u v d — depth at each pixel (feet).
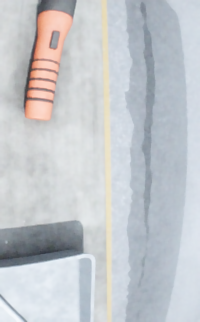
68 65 0.977
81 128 1.044
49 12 0.763
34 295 0.956
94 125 1.079
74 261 1.068
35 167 0.942
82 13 0.980
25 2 0.820
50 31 0.787
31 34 0.864
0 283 0.860
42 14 0.774
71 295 1.075
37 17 0.864
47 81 0.819
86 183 1.084
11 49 0.828
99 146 1.105
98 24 1.035
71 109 1.008
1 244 0.875
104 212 1.156
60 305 1.041
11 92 0.855
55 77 0.849
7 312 0.848
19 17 0.820
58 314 1.038
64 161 1.013
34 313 0.958
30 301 0.945
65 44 0.956
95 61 1.049
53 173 0.989
